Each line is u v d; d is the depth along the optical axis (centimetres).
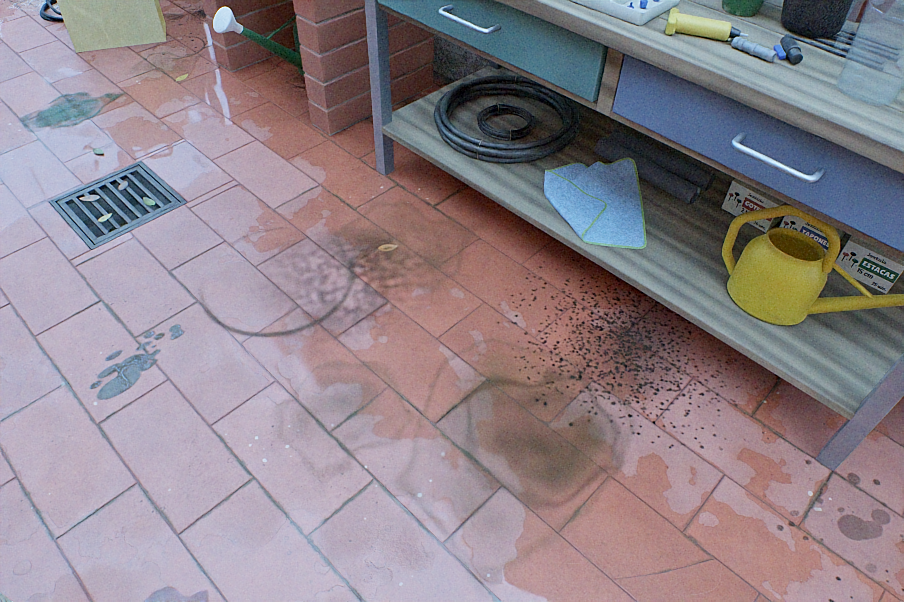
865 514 107.4
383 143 161.5
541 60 112.7
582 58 106.3
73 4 202.1
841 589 98.6
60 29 223.6
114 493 106.0
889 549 103.2
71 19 204.7
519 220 158.1
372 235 152.5
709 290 122.3
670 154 146.7
